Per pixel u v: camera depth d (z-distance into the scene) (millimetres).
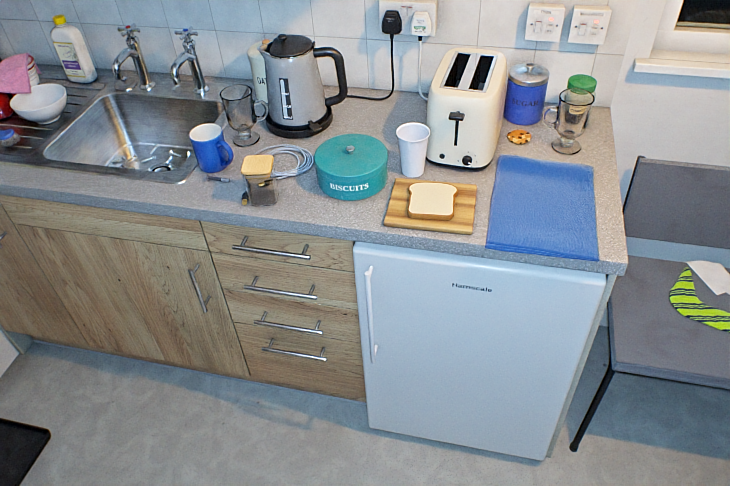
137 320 1825
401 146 1336
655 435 1849
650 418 1891
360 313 1471
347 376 1762
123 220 1500
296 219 1300
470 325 1401
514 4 1445
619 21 1414
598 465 1788
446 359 1518
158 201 1370
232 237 1446
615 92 1548
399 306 1414
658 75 1490
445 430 1767
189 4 1652
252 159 1304
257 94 1672
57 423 1980
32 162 1508
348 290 1481
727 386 1473
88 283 1745
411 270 1318
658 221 1652
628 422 1885
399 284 1360
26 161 1513
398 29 1490
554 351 1395
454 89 1304
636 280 1702
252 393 2031
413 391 1659
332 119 1586
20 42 1883
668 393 1953
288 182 1399
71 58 1749
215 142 1384
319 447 1875
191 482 1811
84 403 2032
